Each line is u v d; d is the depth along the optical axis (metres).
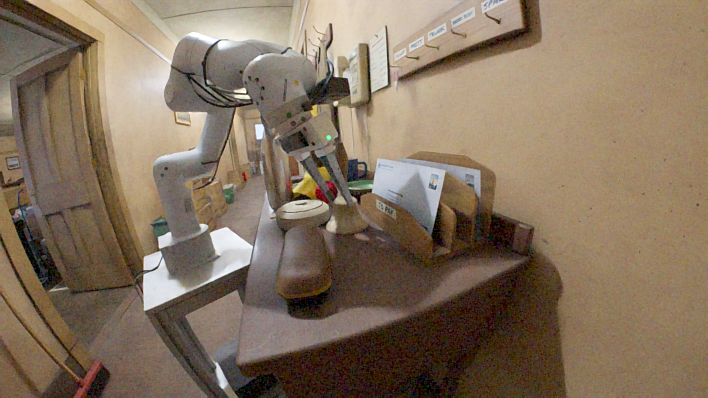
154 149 1.773
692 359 0.078
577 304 0.231
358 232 0.397
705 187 0.081
